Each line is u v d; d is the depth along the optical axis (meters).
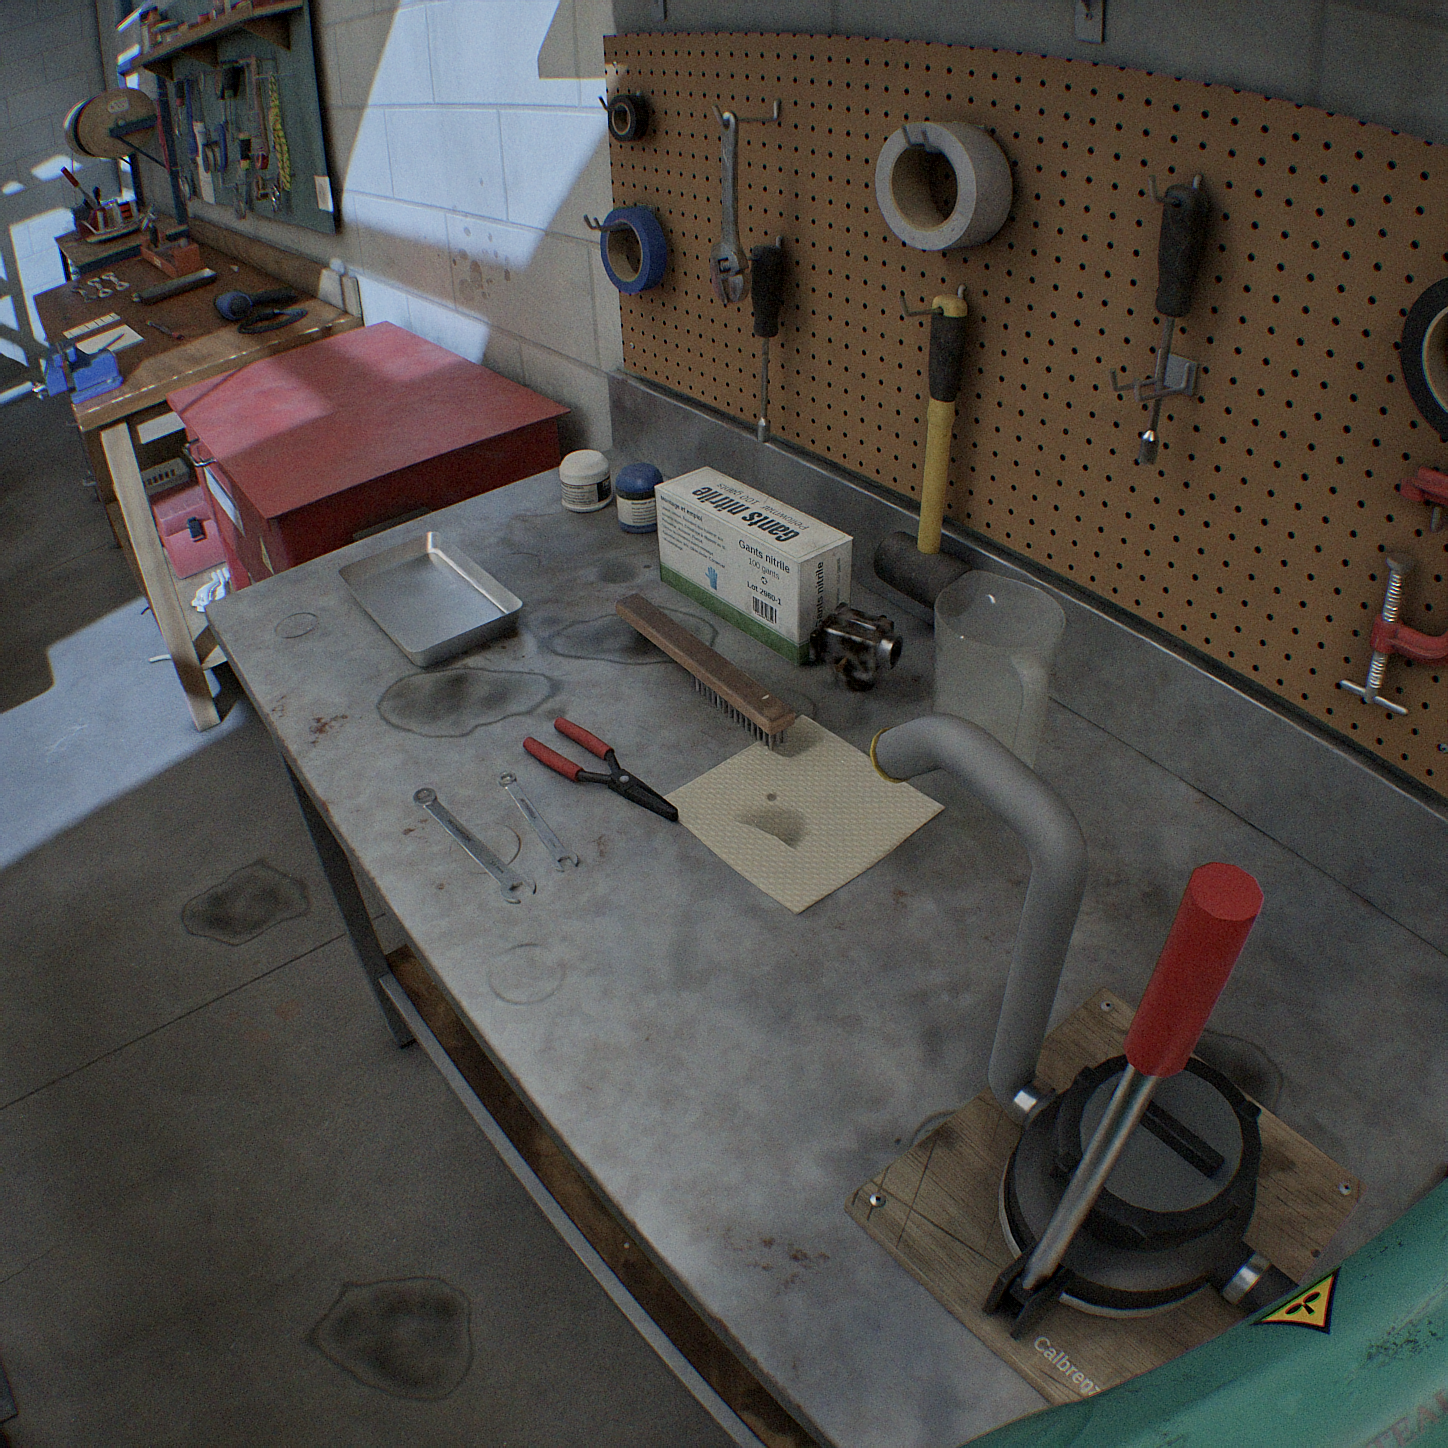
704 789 0.960
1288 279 0.654
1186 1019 0.352
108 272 3.222
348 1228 1.497
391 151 1.798
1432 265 0.556
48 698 2.654
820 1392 0.539
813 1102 0.706
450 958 0.813
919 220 0.855
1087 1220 0.534
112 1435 1.149
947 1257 0.590
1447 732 0.690
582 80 1.245
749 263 1.128
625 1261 1.281
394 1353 1.331
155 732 2.514
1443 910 0.745
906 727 0.580
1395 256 0.576
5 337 4.853
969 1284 0.574
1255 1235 0.575
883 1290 0.592
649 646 1.138
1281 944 0.787
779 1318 0.580
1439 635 0.669
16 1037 1.744
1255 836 0.886
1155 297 0.756
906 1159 0.648
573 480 1.358
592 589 1.234
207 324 2.356
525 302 1.618
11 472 4.096
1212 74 0.634
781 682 1.083
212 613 1.234
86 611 3.024
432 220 1.771
